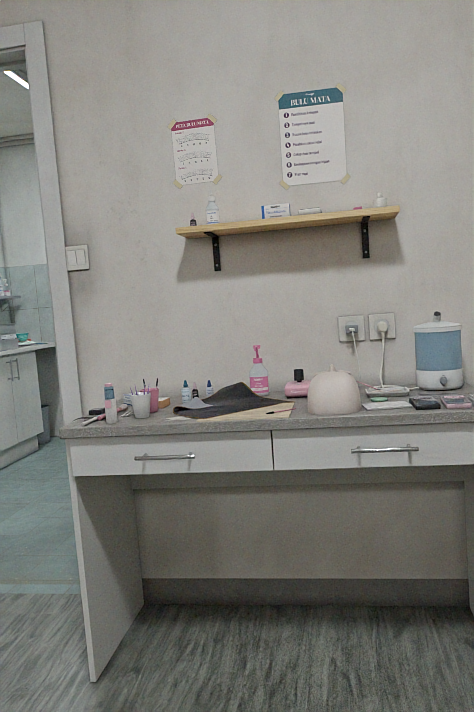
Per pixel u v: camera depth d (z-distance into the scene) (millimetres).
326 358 2047
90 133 2101
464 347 1971
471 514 1929
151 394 1821
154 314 2130
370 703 1605
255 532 2151
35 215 5471
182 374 2135
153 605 2232
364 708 1588
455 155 1916
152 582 2236
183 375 2135
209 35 2001
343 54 1939
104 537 1919
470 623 1951
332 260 2011
